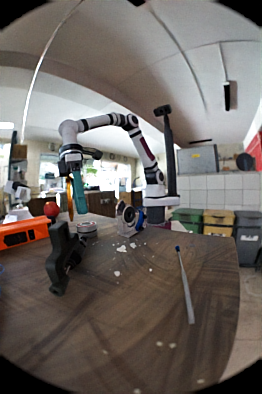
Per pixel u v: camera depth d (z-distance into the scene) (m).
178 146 5.044
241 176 1.118
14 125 2.295
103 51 0.996
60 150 0.260
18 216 0.298
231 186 1.218
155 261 0.166
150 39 0.779
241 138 3.912
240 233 0.887
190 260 0.155
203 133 4.230
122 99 2.206
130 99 2.421
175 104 2.593
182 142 5.543
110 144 5.766
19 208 0.323
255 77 0.784
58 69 1.019
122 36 0.724
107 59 1.189
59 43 0.593
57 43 0.577
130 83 1.885
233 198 1.207
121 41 0.824
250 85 1.073
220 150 5.206
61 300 0.080
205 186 1.453
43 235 0.233
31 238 0.205
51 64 0.892
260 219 0.741
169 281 0.118
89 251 0.200
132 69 1.482
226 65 0.904
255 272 0.669
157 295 0.097
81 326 0.054
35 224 0.219
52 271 0.088
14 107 1.590
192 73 1.410
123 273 0.140
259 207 0.965
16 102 1.471
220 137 4.334
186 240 0.227
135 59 1.232
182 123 3.630
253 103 1.570
